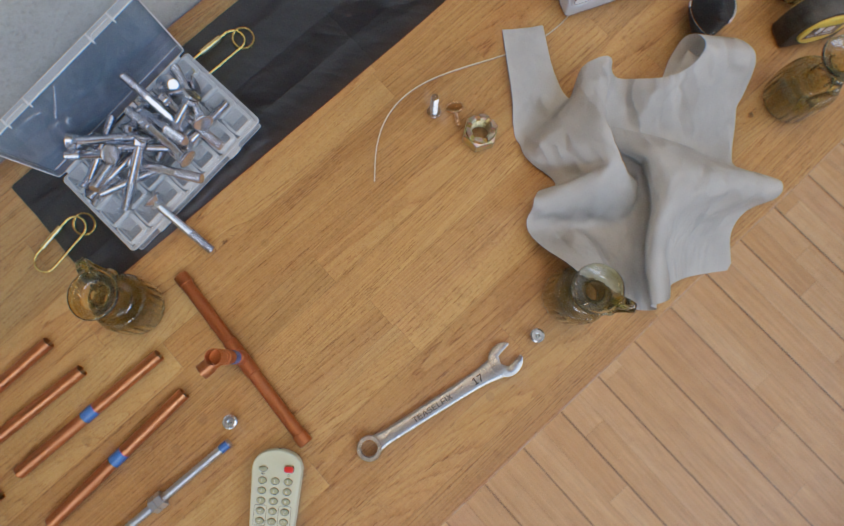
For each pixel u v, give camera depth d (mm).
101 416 688
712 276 1509
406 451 672
